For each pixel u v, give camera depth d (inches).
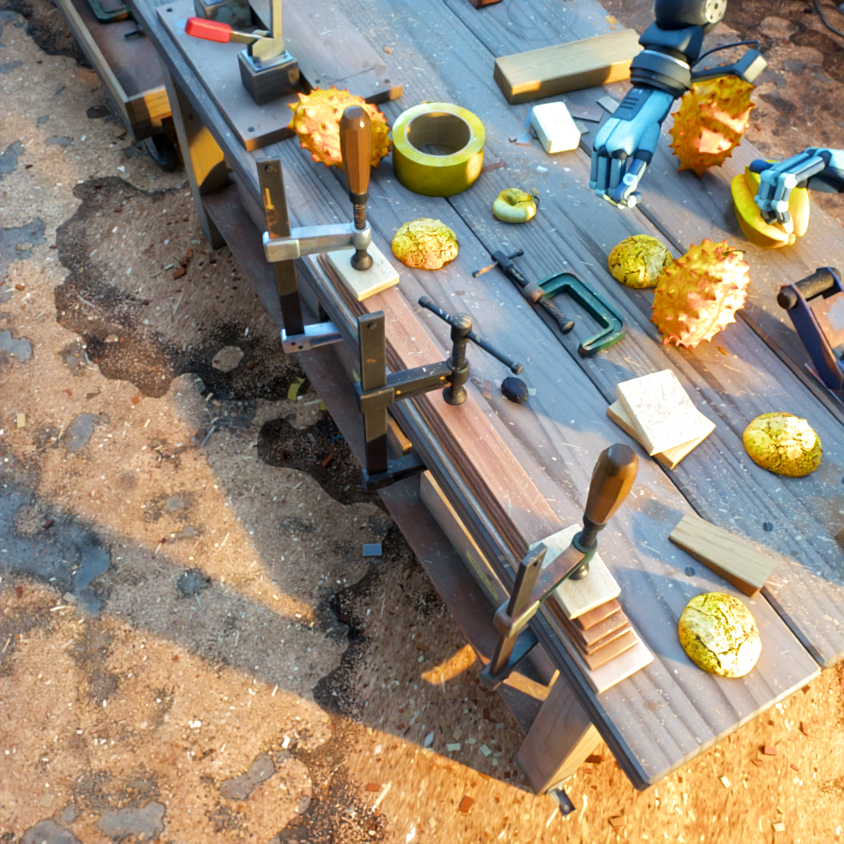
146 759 59.03
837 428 35.83
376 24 48.94
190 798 57.83
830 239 41.14
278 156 31.71
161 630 63.57
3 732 59.80
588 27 49.06
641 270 39.03
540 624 31.73
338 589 65.35
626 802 57.43
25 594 64.82
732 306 34.76
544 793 57.56
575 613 29.42
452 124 42.91
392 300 36.72
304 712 60.75
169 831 56.80
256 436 71.98
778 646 31.16
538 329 38.21
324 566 66.26
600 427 35.70
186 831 56.81
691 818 57.05
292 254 35.40
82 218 84.05
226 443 71.61
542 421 35.81
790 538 33.30
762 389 36.76
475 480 33.04
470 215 41.62
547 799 57.36
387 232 40.99
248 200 72.14
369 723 60.22
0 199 85.18
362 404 31.40
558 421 35.82
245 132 43.28
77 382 74.45
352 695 61.22
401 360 35.27
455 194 42.27
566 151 43.94
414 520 60.08
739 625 30.58
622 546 33.04
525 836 56.30
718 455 35.11
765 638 31.30
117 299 79.07
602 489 24.52
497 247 40.61
